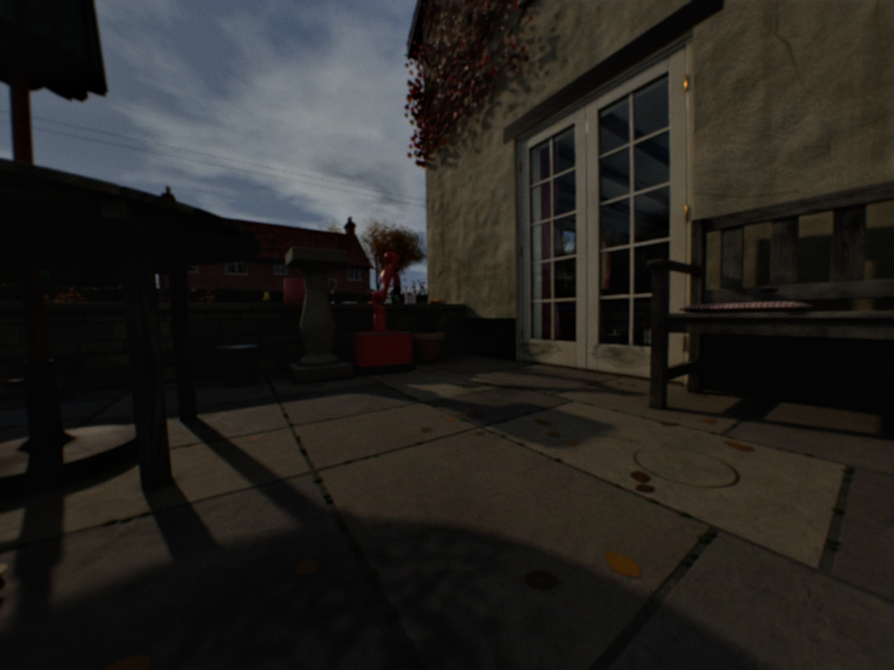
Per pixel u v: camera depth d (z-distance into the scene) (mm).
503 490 775
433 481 824
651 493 742
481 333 3329
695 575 499
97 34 943
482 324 3309
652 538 590
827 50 1277
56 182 556
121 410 1485
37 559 541
